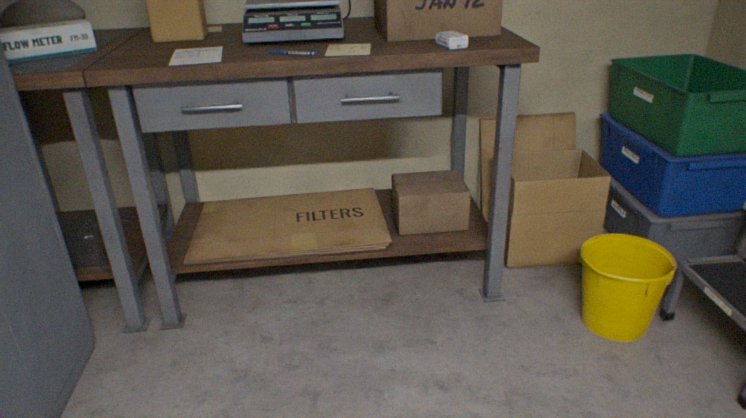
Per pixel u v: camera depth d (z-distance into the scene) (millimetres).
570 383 1697
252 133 2387
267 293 2152
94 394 1717
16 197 1475
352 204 2292
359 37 1842
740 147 1977
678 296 1899
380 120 2416
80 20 1772
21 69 1575
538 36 2320
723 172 2002
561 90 2434
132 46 1824
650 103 2066
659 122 2031
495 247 1977
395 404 1645
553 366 1762
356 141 2448
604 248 1954
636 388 1672
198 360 1836
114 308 2098
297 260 1986
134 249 2076
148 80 1565
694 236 2122
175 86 1623
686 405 1609
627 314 1783
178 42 1861
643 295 1737
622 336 1836
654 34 2364
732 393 1643
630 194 2262
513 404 1632
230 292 2165
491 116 2457
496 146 1830
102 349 1897
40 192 1601
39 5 1871
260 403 1665
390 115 1724
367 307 2057
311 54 1624
